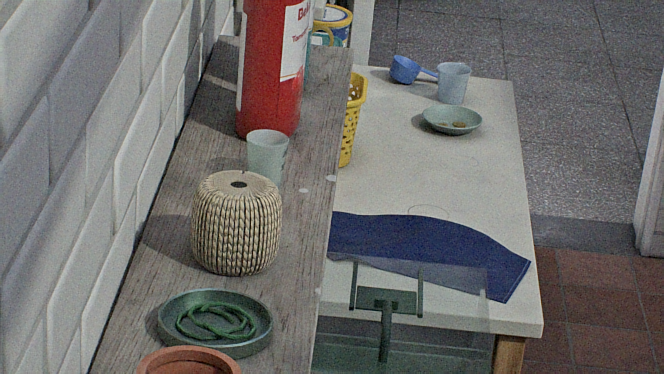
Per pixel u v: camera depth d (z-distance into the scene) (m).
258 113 1.491
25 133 0.833
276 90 1.480
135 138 1.233
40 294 0.915
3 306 0.830
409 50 5.559
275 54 1.463
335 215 2.359
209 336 1.157
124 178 1.196
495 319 2.137
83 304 1.080
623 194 4.588
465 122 2.761
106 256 1.171
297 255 1.304
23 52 0.806
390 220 2.344
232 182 1.260
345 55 1.757
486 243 2.300
